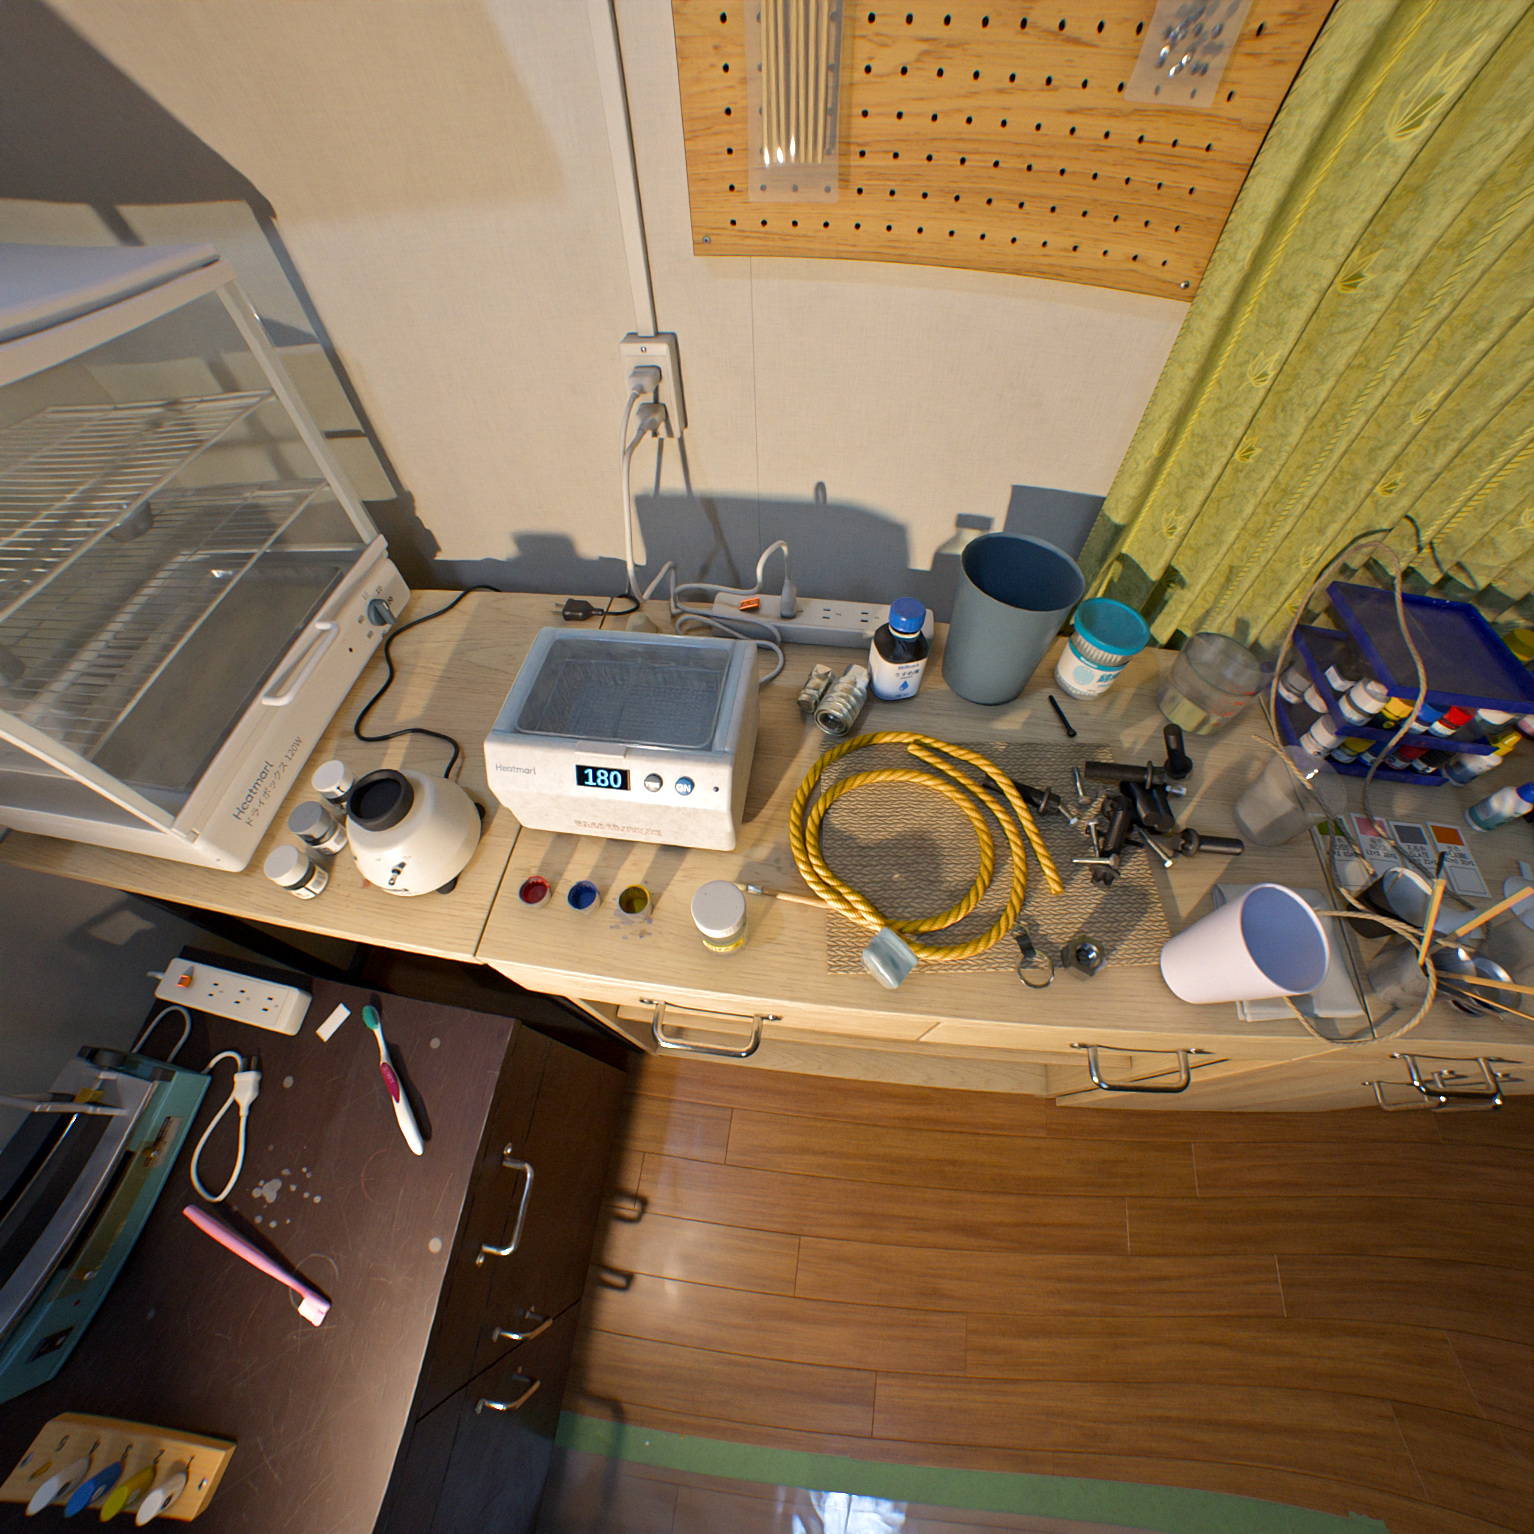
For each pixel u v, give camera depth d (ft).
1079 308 1.478
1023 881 1.606
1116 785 1.814
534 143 1.275
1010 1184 3.304
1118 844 1.609
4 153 1.364
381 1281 1.553
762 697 2.026
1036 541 1.788
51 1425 1.325
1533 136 1.003
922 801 1.786
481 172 1.332
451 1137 1.794
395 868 1.500
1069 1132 3.449
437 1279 1.567
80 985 2.025
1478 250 1.073
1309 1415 2.578
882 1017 1.523
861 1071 3.490
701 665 1.708
